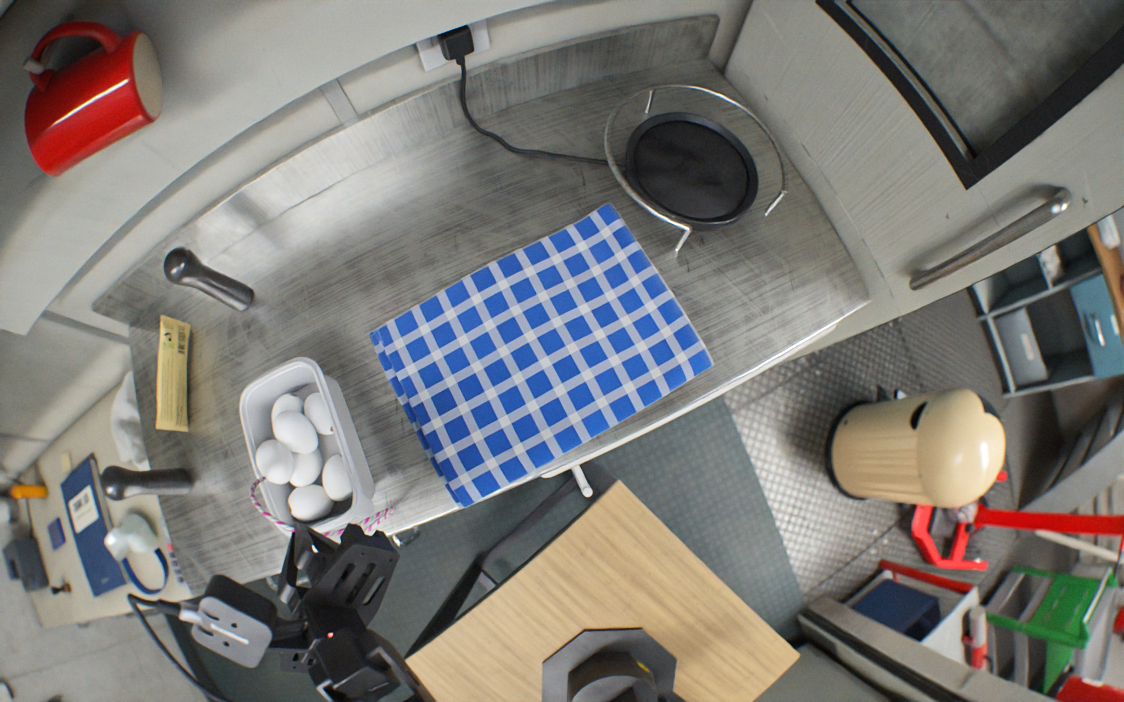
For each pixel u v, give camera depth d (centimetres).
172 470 44.1
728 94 57.6
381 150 53.7
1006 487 126.0
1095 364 73.6
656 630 56.7
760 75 53.4
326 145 47.5
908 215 40.5
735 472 133.1
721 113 56.7
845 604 117.5
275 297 51.9
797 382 138.7
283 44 25.1
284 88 29.3
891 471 98.6
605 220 51.5
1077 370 89.3
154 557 58.0
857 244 52.2
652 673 53.1
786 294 51.1
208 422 48.7
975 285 136.9
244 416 42.4
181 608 15.7
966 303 144.0
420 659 55.9
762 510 130.4
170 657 13.7
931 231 37.8
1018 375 123.6
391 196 54.3
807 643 110.5
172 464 47.5
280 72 27.5
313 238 53.4
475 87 50.3
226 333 51.1
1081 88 10.6
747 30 49.7
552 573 58.9
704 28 52.0
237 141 39.7
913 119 32.8
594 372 49.0
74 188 21.4
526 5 32.6
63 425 61.0
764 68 51.6
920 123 32.1
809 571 125.5
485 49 44.9
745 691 53.6
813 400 137.4
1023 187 22.5
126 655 80.6
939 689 49.9
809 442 134.6
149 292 49.8
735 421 136.7
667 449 135.1
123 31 14.2
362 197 54.4
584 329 49.9
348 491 44.3
